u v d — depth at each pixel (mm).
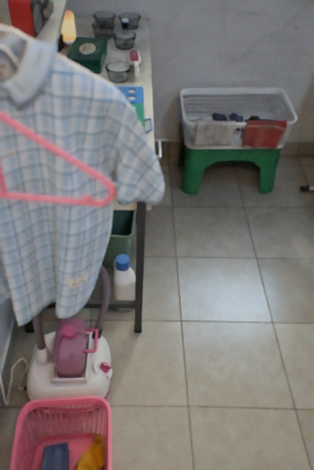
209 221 2756
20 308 1014
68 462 1784
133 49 2384
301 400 2001
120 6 2630
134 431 1890
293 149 3208
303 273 2489
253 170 3110
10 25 1606
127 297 2221
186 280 2435
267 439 1885
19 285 977
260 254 2578
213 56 2806
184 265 2508
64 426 1900
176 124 3086
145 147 843
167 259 2536
